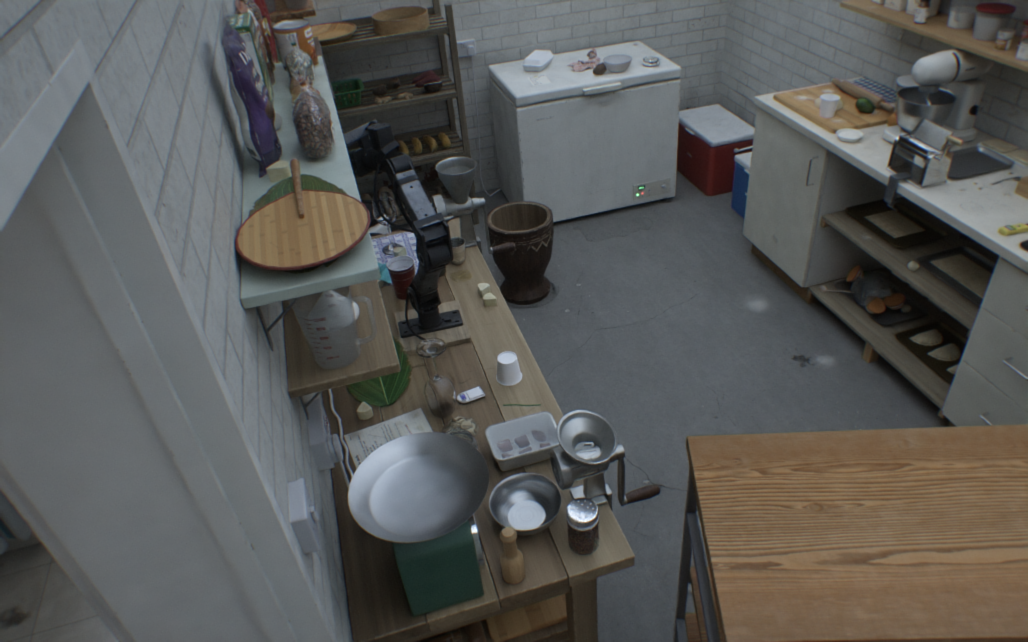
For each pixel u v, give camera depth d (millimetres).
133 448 870
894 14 3103
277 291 1140
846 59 3726
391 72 4261
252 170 1511
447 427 1877
